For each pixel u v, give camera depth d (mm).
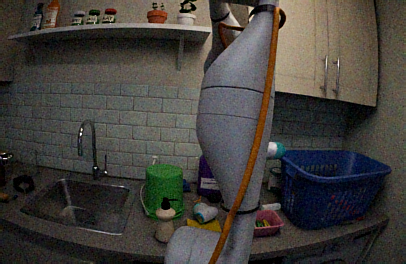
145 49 1099
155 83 1136
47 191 863
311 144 1295
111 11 903
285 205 999
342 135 1317
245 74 233
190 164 1221
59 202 969
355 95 927
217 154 235
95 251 597
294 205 841
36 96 1046
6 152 1006
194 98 1164
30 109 1053
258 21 253
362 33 887
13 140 1061
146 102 1139
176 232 261
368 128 1082
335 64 887
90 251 595
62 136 1108
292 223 851
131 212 863
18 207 652
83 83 1079
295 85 880
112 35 989
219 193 1090
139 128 1156
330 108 1270
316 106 1255
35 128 1076
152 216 833
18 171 965
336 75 896
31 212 656
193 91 1158
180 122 1176
